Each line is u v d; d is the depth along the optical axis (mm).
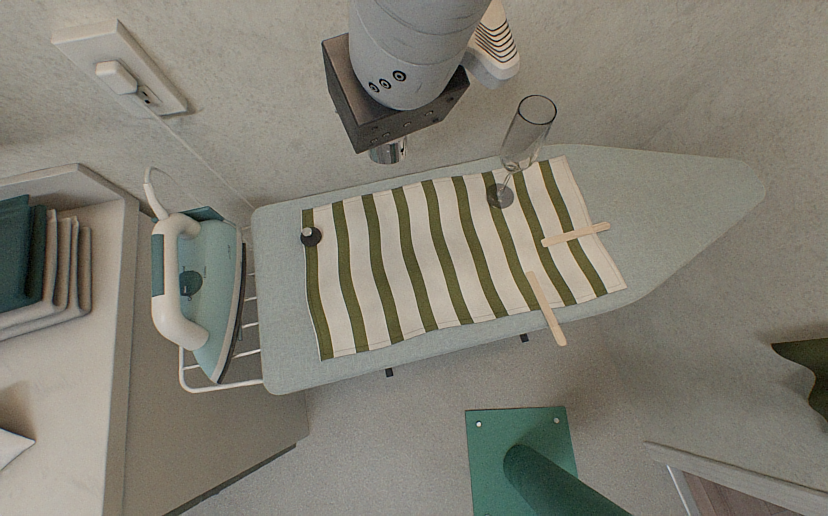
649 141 933
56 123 472
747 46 655
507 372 1350
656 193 625
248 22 410
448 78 203
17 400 499
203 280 519
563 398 1313
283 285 575
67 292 515
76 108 459
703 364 928
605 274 571
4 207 506
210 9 388
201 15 392
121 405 514
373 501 1206
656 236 595
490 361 1366
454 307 555
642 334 1145
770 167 664
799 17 572
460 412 1302
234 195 716
